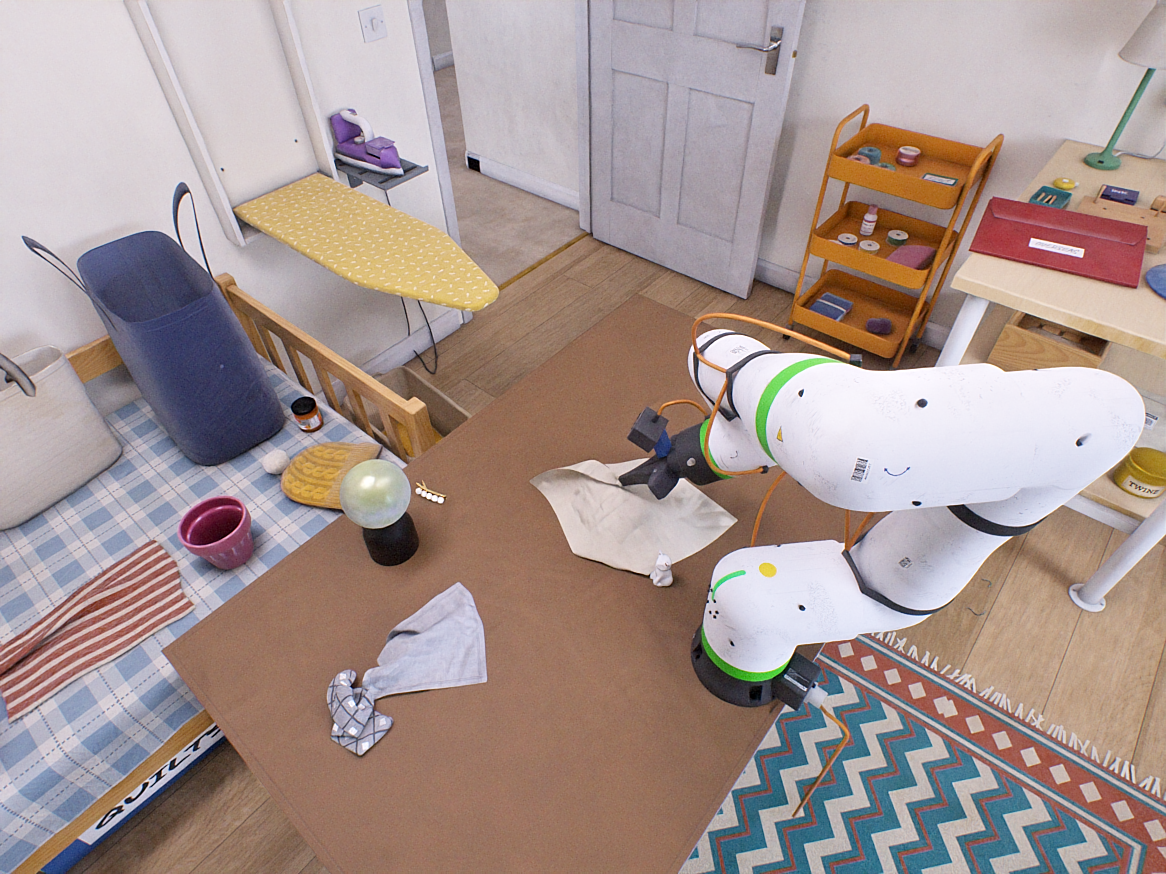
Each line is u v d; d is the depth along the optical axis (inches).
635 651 43.20
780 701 40.63
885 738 66.20
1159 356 55.81
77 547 63.14
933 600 32.88
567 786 37.78
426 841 36.15
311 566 48.69
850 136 98.94
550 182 145.05
